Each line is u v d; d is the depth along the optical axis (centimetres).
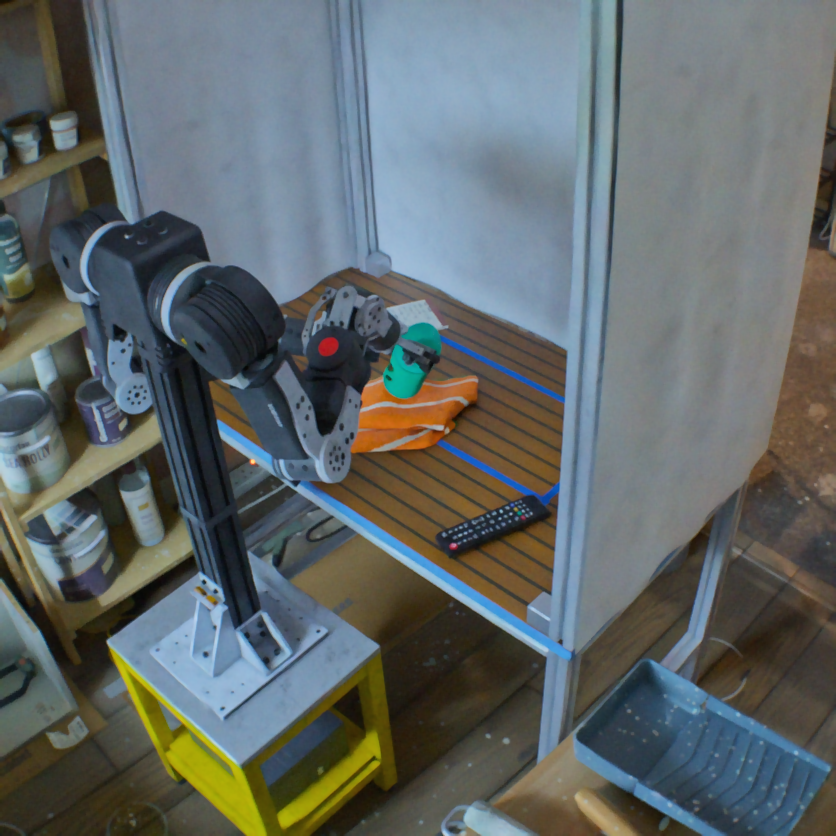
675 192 96.4
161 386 125.6
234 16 160.7
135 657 160.2
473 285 194.4
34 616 228.8
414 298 201.0
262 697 153.7
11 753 196.0
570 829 100.1
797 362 297.5
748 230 114.7
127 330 118.3
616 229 90.7
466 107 170.8
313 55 178.8
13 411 191.0
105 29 138.1
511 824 97.7
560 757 107.5
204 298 106.3
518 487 156.9
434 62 171.0
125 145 151.4
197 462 134.7
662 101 87.6
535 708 205.6
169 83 157.5
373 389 173.7
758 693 204.1
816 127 120.7
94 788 191.0
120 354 132.9
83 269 120.2
